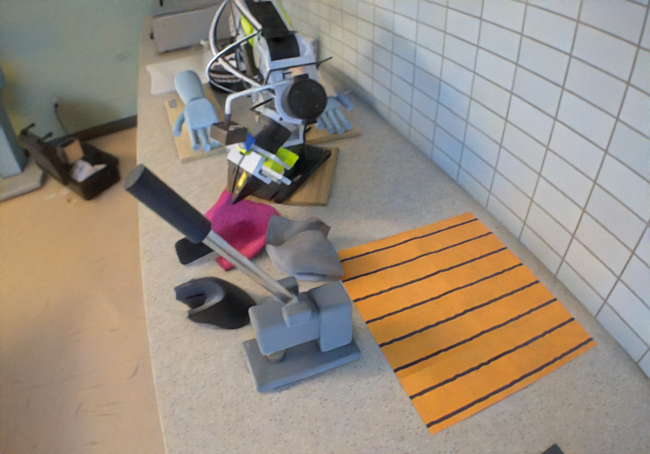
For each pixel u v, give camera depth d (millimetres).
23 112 2736
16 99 2648
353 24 1074
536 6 511
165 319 605
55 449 1267
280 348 499
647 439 423
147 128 1106
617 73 430
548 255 653
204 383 525
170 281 664
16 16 2281
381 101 1067
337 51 1232
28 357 1567
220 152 968
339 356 539
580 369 515
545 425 460
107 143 3047
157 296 640
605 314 556
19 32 2362
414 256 692
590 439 438
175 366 544
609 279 536
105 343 1643
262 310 489
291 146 810
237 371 539
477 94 708
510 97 632
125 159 2824
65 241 2158
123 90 3013
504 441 451
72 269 1986
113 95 3001
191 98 985
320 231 693
